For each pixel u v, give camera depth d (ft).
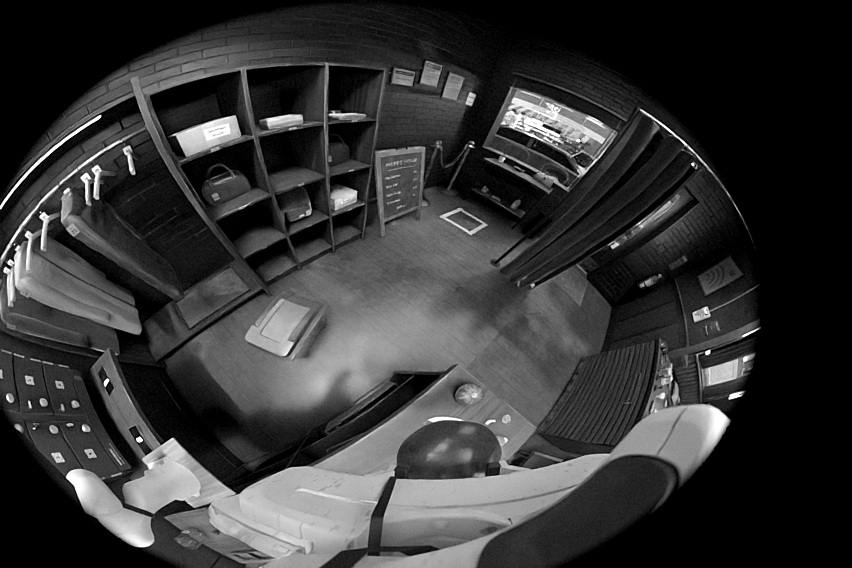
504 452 1.296
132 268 1.702
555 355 4.844
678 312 2.062
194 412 3.480
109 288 2.117
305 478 0.265
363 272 5.578
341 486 0.242
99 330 1.965
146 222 2.361
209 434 3.175
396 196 5.194
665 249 2.545
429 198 7.543
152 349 3.683
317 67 0.886
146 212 2.206
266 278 4.863
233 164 2.662
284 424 3.701
